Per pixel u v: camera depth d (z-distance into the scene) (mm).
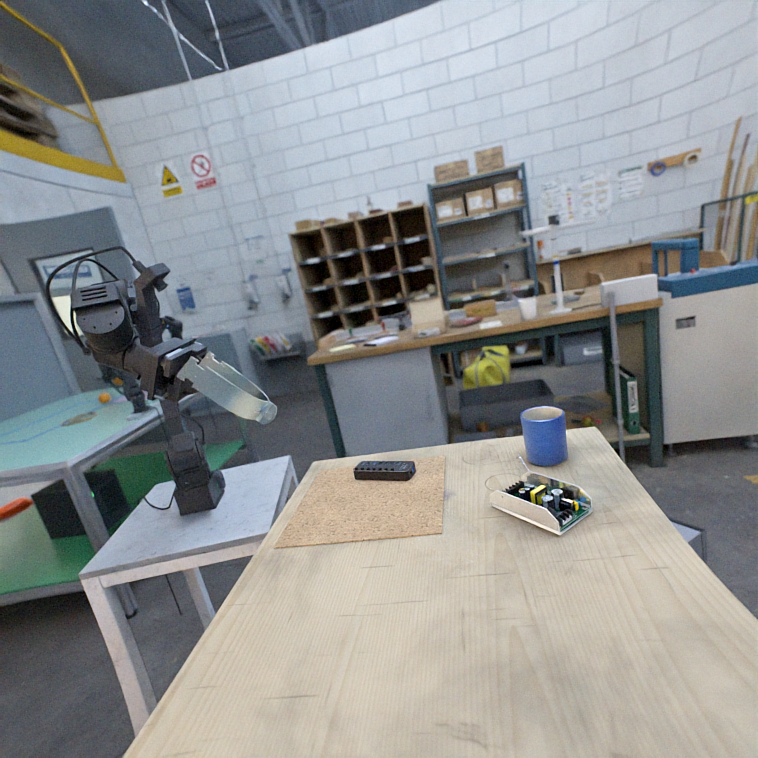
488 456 982
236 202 5096
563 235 4760
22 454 2153
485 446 1032
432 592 627
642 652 485
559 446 879
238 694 531
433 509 819
